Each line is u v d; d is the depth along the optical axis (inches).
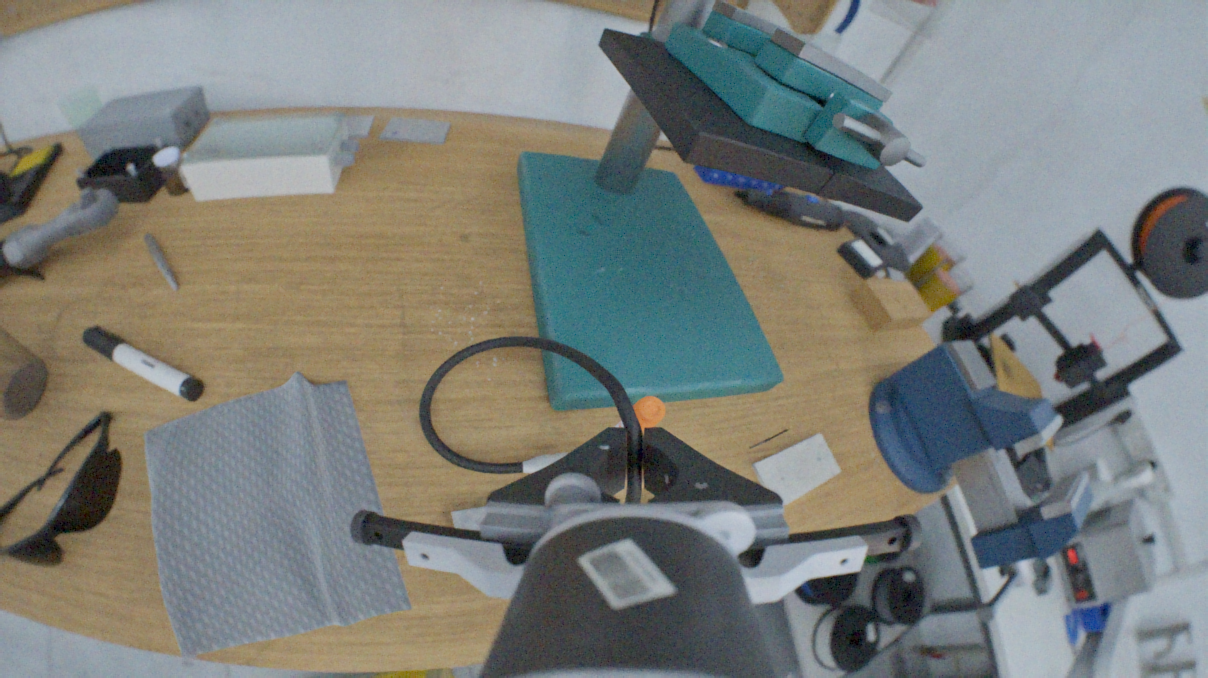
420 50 16.92
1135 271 13.87
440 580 7.59
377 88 18.12
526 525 4.22
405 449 9.26
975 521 10.50
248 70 14.53
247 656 4.91
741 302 14.50
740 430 12.42
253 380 8.85
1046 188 26.23
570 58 19.15
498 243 14.50
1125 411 17.95
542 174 15.99
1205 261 8.44
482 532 4.17
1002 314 22.29
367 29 15.08
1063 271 17.48
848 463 12.74
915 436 13.19
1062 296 25.78
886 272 22.98
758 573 3.34
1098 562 13.15
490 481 9.43
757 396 13.49
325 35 14.60
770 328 15.88
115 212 8.45
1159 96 12.35
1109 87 16.86
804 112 6.09
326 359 9.97
